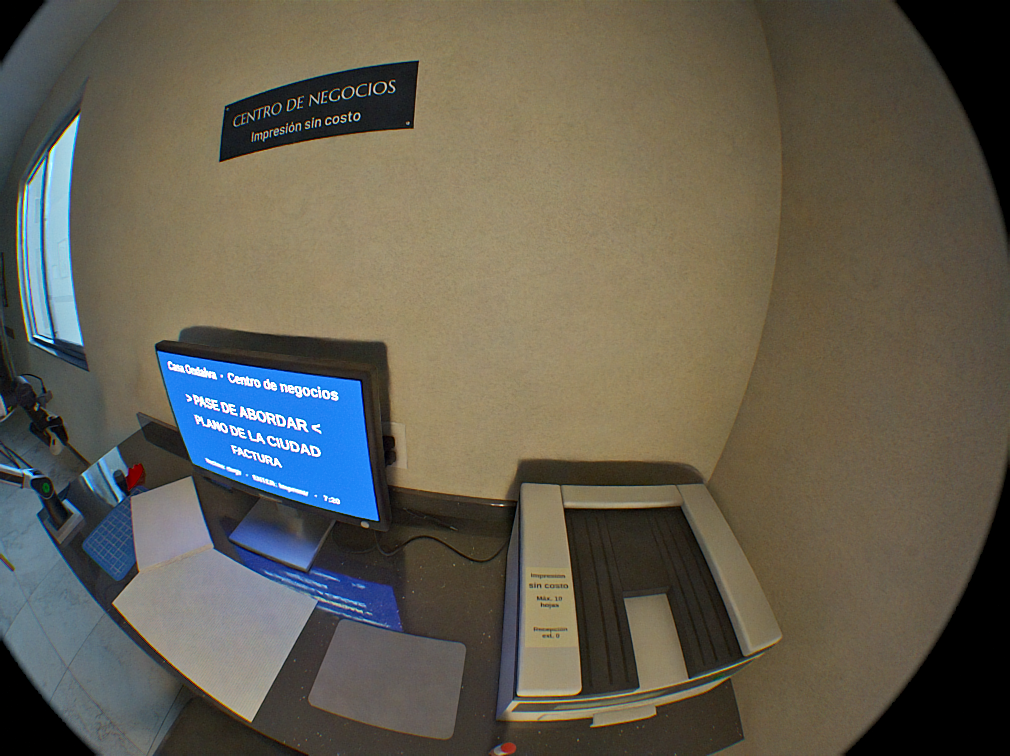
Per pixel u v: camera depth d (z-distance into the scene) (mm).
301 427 511
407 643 428
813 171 323
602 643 284
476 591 549
